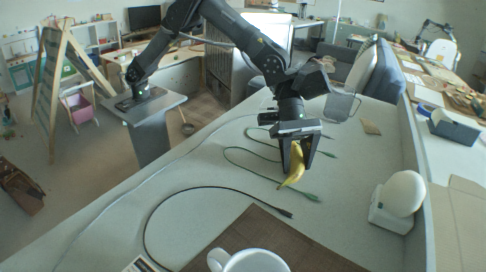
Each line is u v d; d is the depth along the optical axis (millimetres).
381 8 3676
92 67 1412
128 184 405
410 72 1296
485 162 465
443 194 379
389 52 1361
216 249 237
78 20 2869
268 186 432
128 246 288
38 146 1412
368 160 506
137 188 399
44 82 1491
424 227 256
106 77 2294
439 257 252
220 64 2023
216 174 456
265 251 223
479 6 2541
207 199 394
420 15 3285
